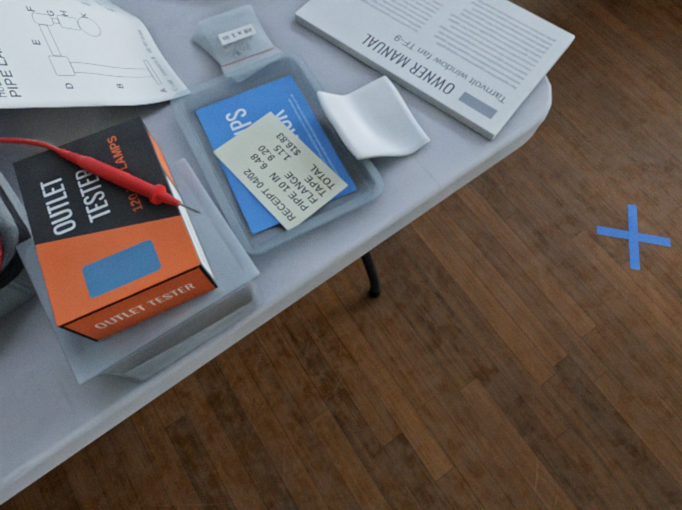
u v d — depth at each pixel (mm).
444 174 453
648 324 1156
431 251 1225
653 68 1475
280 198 434
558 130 1379
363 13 519
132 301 276
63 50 420
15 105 377
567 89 1439
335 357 1116
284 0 541
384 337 1136
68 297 267
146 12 531
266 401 1075
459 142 468
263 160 450
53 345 385
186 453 1031
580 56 1491
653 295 1185
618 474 1025
